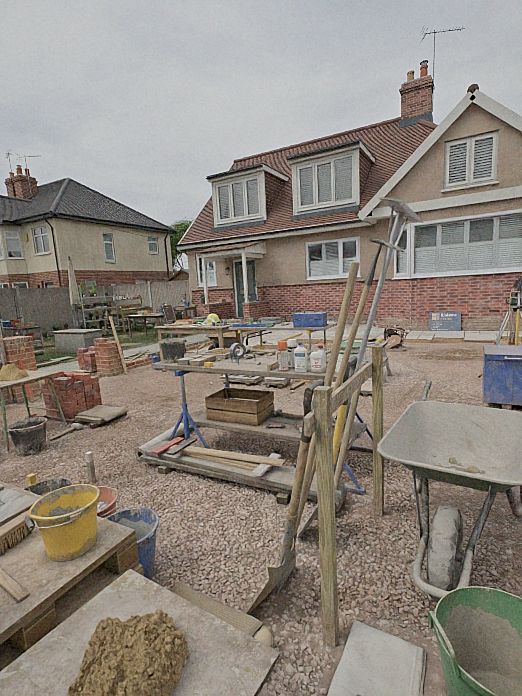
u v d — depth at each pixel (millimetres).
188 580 1837
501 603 1312
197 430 3091
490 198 8294
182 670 982
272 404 3266
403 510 2289
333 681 1314
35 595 1217
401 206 1552
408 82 13123
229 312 13811
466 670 1331
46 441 3728
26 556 1403
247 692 921
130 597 1224
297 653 1447
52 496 1474
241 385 5393
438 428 2305
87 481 2874
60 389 4204
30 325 10649
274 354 3300
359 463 2895
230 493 2586
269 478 2493
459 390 4574
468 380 4994
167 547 2083
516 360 3692
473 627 1335
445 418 2308
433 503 2332
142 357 7889
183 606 1176
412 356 6698
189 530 2212
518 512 2133
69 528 1336
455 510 1636
